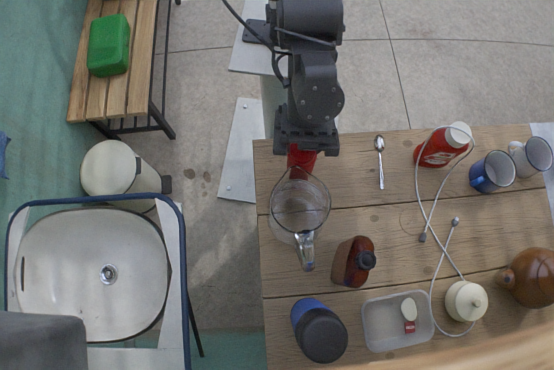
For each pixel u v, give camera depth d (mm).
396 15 1950
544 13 2010
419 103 1787
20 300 700
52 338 332
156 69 1839
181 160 1695
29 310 709
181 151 1708
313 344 443
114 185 1270
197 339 907
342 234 746
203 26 1918
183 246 736
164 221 753
